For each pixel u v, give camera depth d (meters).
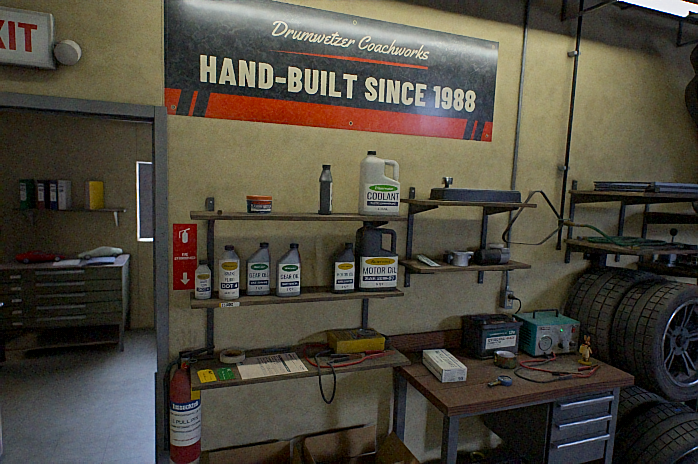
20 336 4.533
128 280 4.952
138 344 4.749
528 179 2.624
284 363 1.973
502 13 2.424
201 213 1.830
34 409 3.376
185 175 1.955
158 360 1.998
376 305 2.368
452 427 1.916
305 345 2.252
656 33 2.844
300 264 1.975
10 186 4.627
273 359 2.012
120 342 4.527
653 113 2.921
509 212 2.604
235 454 2.126
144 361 4.323
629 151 2.886
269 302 1.892
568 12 2.580
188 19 1.883
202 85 1.934
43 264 4.331
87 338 4.552
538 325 2.399
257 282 1.952
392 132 2.278
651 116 2.918
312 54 2.086
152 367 4.195
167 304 1.982
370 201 2.053
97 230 4.960
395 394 2.388
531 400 2.007
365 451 2.368
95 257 4.675
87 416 3.308
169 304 1.997
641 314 2.310
